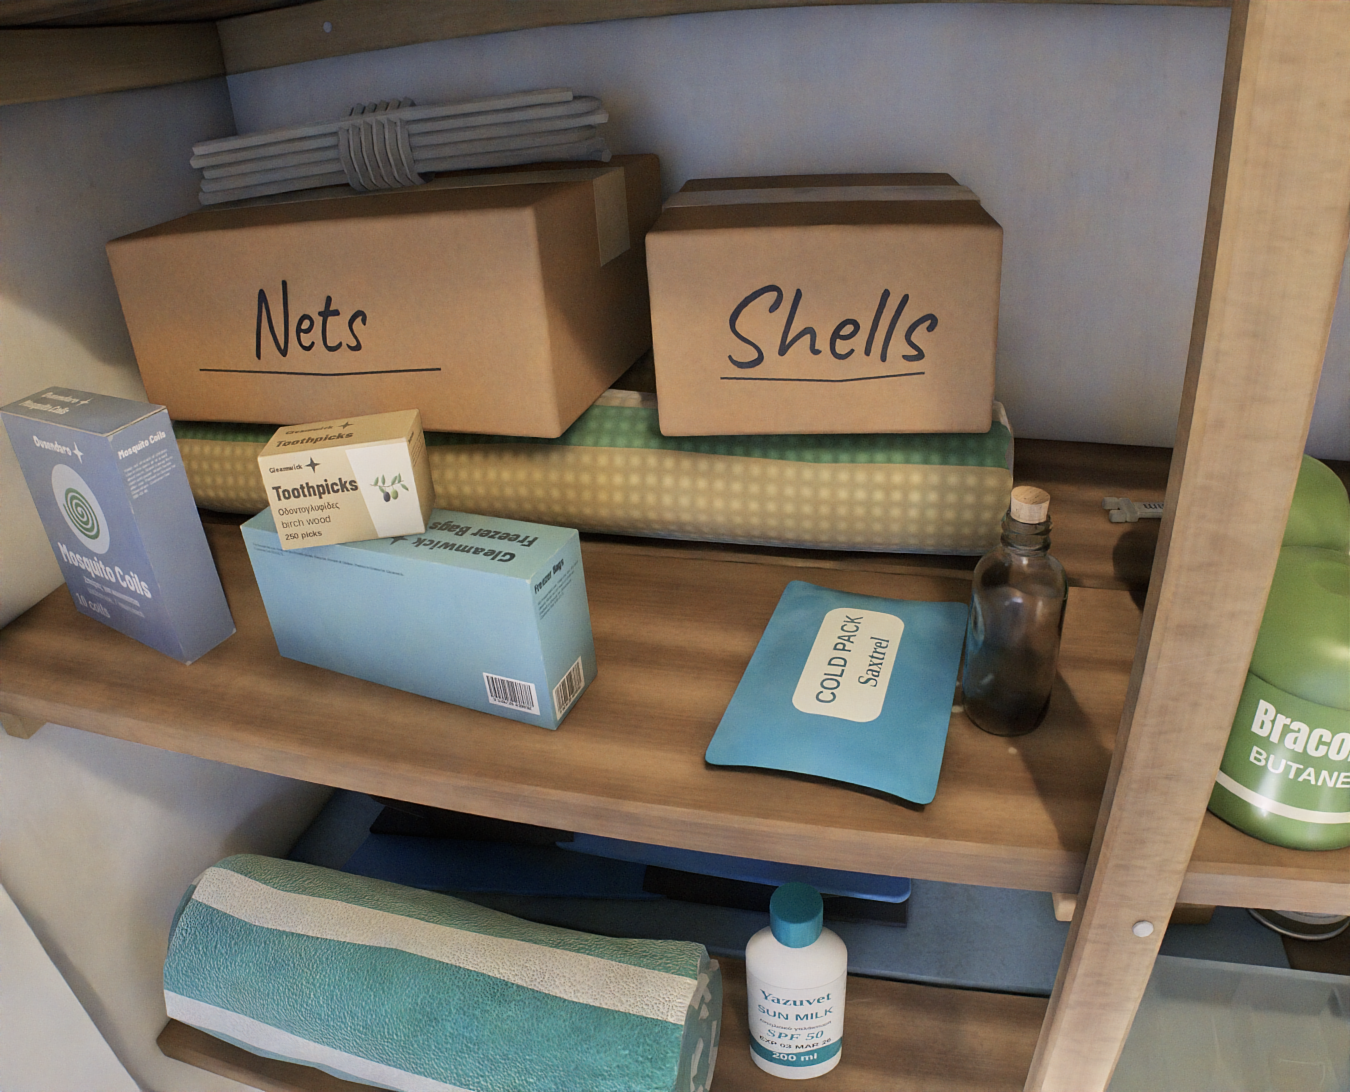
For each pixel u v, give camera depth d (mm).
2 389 500
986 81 544
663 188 627
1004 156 563
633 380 592
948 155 572
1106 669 417
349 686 442
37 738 538
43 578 539
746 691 408
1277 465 222
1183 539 238
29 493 525
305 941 576
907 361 439
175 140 615
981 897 722
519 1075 527
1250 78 184
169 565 443
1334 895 305
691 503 497
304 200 539
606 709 418
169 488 436
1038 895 718
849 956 685
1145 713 267
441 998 545
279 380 513
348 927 579
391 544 403
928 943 689
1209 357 216
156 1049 639
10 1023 467
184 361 529
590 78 601
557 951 570
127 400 441
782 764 366
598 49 590
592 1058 522
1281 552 330
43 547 538
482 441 523
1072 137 547
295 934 581
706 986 598
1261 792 311
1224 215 201
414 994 547
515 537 401
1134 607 458
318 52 610
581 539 555
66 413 434
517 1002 542
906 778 353
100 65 521
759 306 433
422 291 458
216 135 655
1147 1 481
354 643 434
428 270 452
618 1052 520
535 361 459
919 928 702
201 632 468
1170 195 547
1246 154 191
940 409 448
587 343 499
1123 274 579
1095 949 317
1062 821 341
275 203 546
